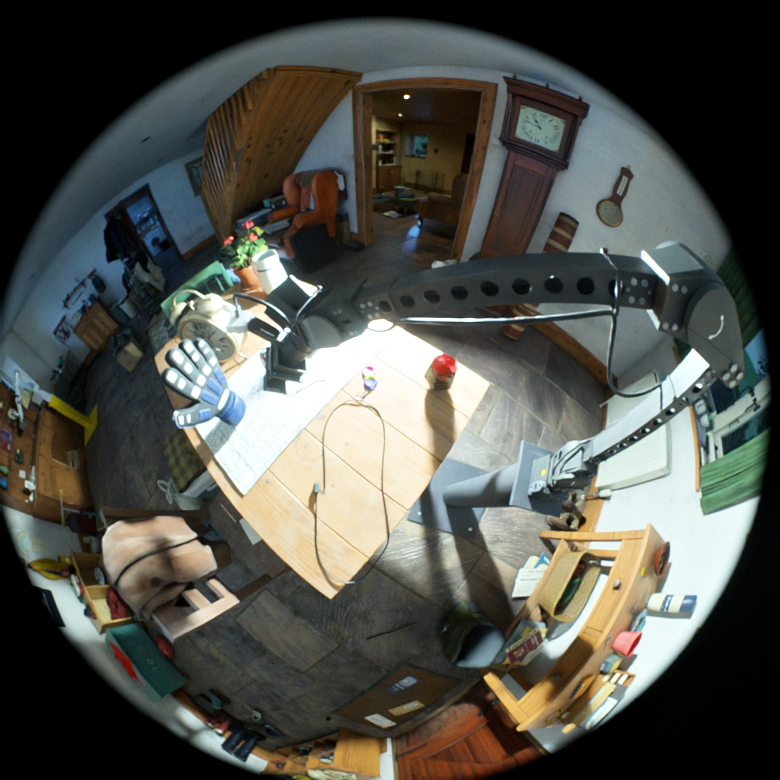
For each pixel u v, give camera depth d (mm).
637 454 723
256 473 494
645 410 147
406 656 719
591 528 870
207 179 1287
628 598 210
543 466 431
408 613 868
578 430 1326
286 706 402
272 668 603
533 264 119
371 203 1855
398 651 740
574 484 314
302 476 500
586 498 1092
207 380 406
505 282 140
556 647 406
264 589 896
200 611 258
